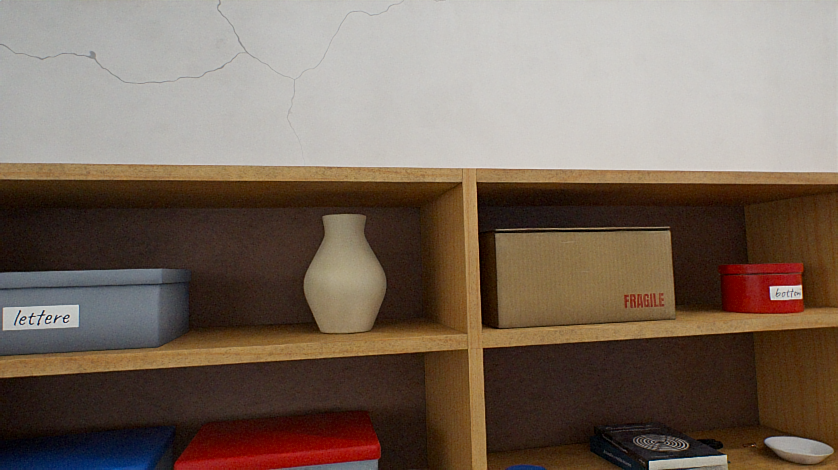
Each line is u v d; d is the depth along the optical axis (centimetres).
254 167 74.7
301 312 104.8
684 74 129.3
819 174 94.7
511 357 113.0
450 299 88.6
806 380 112.4
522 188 89.2
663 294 90.7
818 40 138.4
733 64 132.4
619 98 125.1
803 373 113.0
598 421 116.0
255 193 86.1
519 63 120.5
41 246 96.3
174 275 81.9
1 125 98.1
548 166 120.1
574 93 122.8
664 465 90.3
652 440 100.5
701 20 131.4
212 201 94.0
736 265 100.1
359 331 84.9
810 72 137.1
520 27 121.2
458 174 80.8
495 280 85.4
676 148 127.3
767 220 121.3
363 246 86.5
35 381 94.5
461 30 118.2
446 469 92.8
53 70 100.6
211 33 107.0
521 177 82.9
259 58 108.6
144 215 100.2
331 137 110.5
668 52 128.8
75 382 95.8
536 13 122.3
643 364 119.2
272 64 109.1
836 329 105.8
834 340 106.3
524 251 86.2
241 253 103.3
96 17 102.8
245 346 73.0
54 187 75.2
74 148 100.3
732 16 133.4
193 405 99.5
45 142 99.4
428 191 89.5
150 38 104.6
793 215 114.8
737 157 130.6
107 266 98.3
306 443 81.0
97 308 73.1
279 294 104.2
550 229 87.3
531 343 81.4
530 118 120.0
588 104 123.3
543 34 122.2
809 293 111.4
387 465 106.0
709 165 128.8
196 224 102.0
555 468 100.4
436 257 97.8
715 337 123.5
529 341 81.4
